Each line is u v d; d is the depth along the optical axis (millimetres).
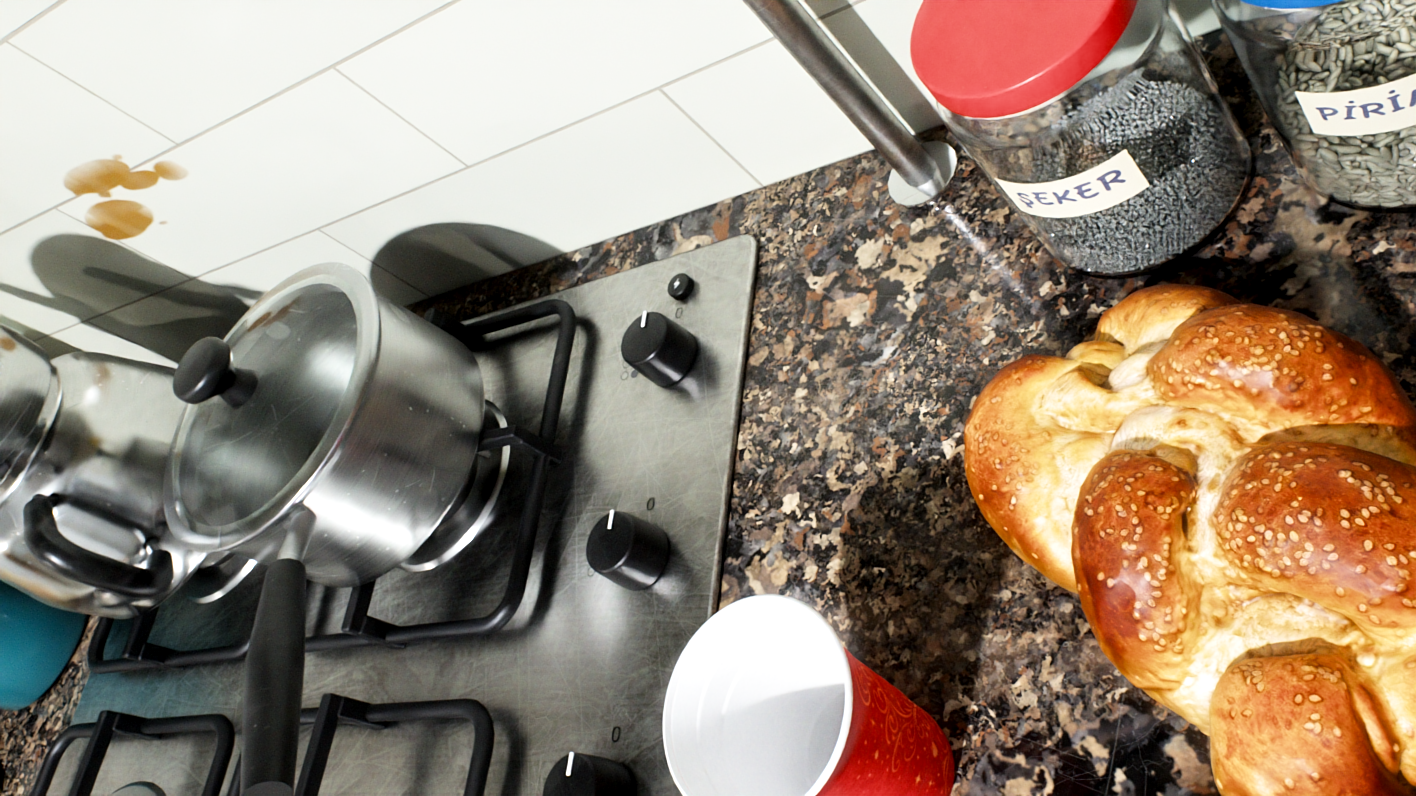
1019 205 503
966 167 617
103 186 801
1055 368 479
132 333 1003
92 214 837
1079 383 462
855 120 582
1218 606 403
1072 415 467
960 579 517
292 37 644
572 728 609
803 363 627
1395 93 411
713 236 717
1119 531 406
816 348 626
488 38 623
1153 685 410
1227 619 403
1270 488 385
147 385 805
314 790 656
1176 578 398
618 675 605
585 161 708
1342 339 415
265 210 803
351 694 729
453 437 673
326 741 667
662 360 657
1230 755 374
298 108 698
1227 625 400
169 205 813
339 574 680
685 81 633
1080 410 463
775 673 474
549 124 680
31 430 746
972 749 483
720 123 660
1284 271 490
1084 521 419
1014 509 464
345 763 705
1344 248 480
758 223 697
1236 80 543
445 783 648
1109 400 453
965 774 480
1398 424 406
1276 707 367
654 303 714
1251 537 385
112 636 934
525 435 683
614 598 630
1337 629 384
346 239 824
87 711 907
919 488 550
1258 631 394
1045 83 431
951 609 514
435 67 649
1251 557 385
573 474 692
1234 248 508
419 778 662
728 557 602
